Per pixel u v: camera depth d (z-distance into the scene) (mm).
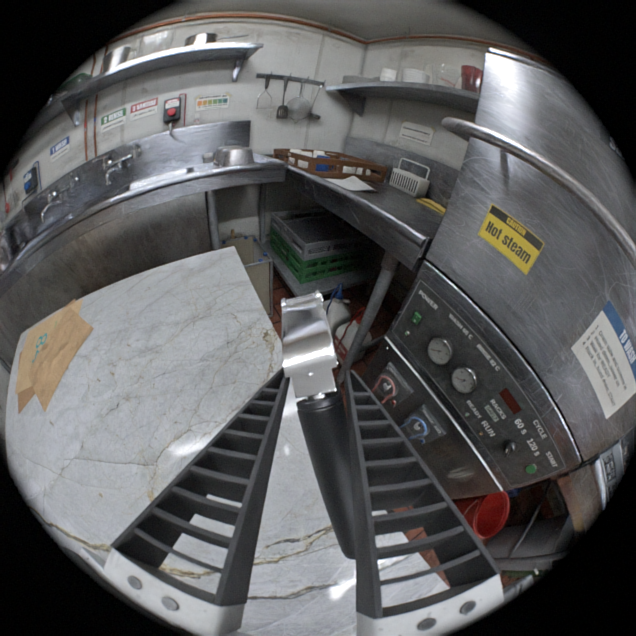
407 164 995
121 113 409
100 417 219
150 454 216
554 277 197
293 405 321
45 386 183
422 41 345
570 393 177
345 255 1302
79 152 376
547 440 212
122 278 641
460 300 394
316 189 698
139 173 755
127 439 217
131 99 382
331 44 585
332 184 614
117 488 152
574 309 169
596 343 125
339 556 162
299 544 174
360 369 1236
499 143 158
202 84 574
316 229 1435
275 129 1043
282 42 502
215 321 409
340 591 113
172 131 696
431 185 933
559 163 105
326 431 95
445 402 490
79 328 315
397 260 565
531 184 176
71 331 300
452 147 740
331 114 1096
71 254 411
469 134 193
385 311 1598
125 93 317
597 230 88
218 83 618
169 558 103
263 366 360
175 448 236
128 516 126
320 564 151
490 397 362
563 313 191
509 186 216
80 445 163
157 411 267
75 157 374
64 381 222
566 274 173
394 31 359
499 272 297
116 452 193
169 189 548
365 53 685
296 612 76
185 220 669
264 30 374
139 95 396
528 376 272
